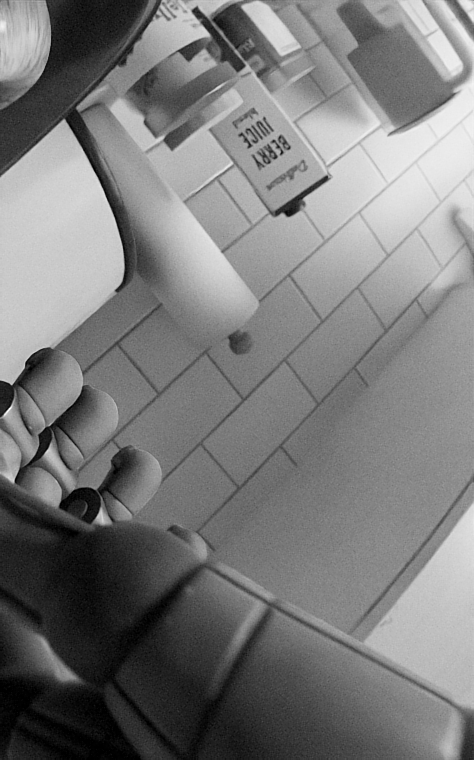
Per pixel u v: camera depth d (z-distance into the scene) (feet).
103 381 2.340
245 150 1.923
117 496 0.590
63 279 1.508
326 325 2.783
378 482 2.203
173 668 0.236
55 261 1.448
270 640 0.246
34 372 0.499
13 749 0.260
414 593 1.689
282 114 1.890
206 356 2.528
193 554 0.291
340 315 2.817
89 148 1.362
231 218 2.581
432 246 3.082
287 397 2.691
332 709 0.224
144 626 0.250
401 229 2.990
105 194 1.468
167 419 2.452
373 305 2.902
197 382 2.510
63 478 0.560
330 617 1.771
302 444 2.723
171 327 2.463
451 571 1.755
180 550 0.282
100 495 0.586
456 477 1.932
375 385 2.841
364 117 2.908
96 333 2.329
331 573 1.947
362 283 2.875
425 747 0.216
